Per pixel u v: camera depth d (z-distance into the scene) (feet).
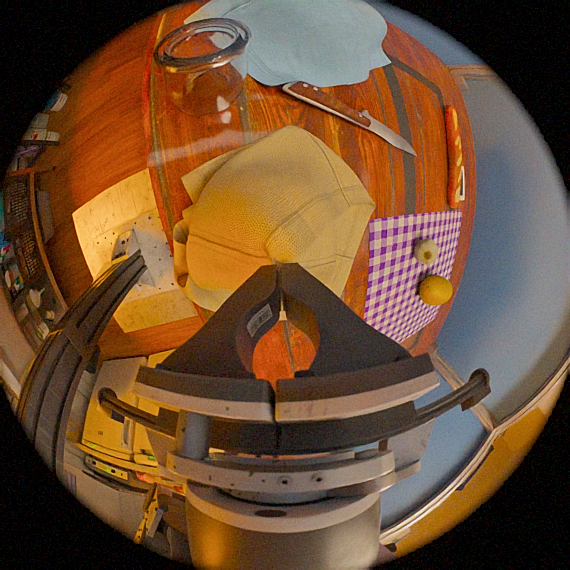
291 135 0.432
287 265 0.311
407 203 0.724
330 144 0.519
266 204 0.319
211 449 1.712
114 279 0.850
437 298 0.923
